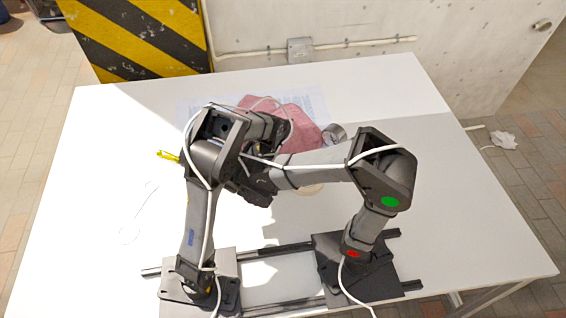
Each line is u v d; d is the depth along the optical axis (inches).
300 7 55.90
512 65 72.97
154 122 47.14
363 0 56.51
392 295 31.98
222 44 59.21
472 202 39.12
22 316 32.17
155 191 40.32
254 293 33.16
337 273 32.85
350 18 58.75
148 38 50.50
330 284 32.23
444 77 72.89
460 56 68.95
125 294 33.23
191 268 28.07
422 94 50.16
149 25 48.97
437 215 38.14
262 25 57.45
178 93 50.71
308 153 24.06
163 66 54.59
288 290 33.30
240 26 57.04
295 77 52.75
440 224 37.47
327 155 22.56
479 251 35.60
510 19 63.70
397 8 58.55
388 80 52.14
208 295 31.48
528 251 35.59
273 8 55.38
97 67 53.14
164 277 32.76
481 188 40.25
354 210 38.58
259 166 26.60
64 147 44.53
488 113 84.65
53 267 34.93
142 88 51.44
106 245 36.29
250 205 39.07
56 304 32.76
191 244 27.08
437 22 61.90
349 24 59.63
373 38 62.61
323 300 31.98
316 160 22.93
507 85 77.65
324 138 44.20
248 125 26.44
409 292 33.13
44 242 36.58
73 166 42.65
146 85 51.84
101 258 35.44
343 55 64.64
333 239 35.38
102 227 37.56
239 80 52.42
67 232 37.25
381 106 48.72
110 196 39.96
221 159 23.20
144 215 38.41
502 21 63.78
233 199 39.57
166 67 54.81
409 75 52.80
